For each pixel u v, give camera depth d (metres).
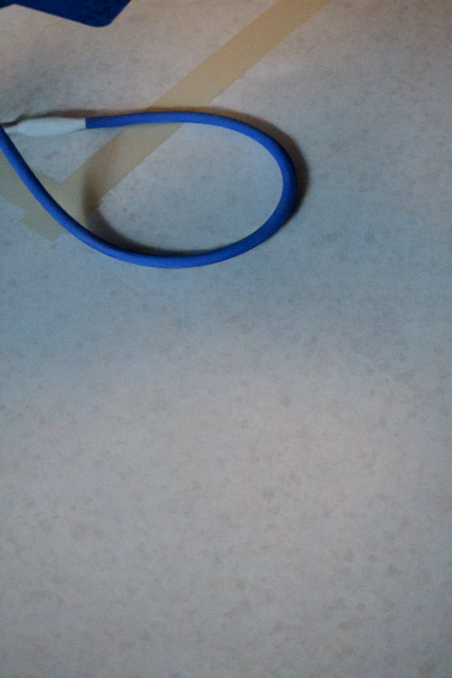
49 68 0.531
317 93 0.500
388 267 0.454
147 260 0.464
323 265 0.459
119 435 0.437
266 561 0.405
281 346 0.445
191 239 0.473
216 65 0.516
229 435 0.431
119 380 0.448
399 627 0.386
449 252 0.454
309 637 0.389
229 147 0.493
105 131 0.507
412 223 0.462
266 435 0.428
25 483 0.433
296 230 0.468
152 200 0.485
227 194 0.481
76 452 0.436
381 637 0.385
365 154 0.481
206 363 0.446
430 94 0.492
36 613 0.407
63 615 0.405
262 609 0.397
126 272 0.470
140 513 0.421
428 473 0.412
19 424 0.445
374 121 0.489
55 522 0.423
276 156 0.480
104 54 0.530
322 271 0.458
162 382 0.445
